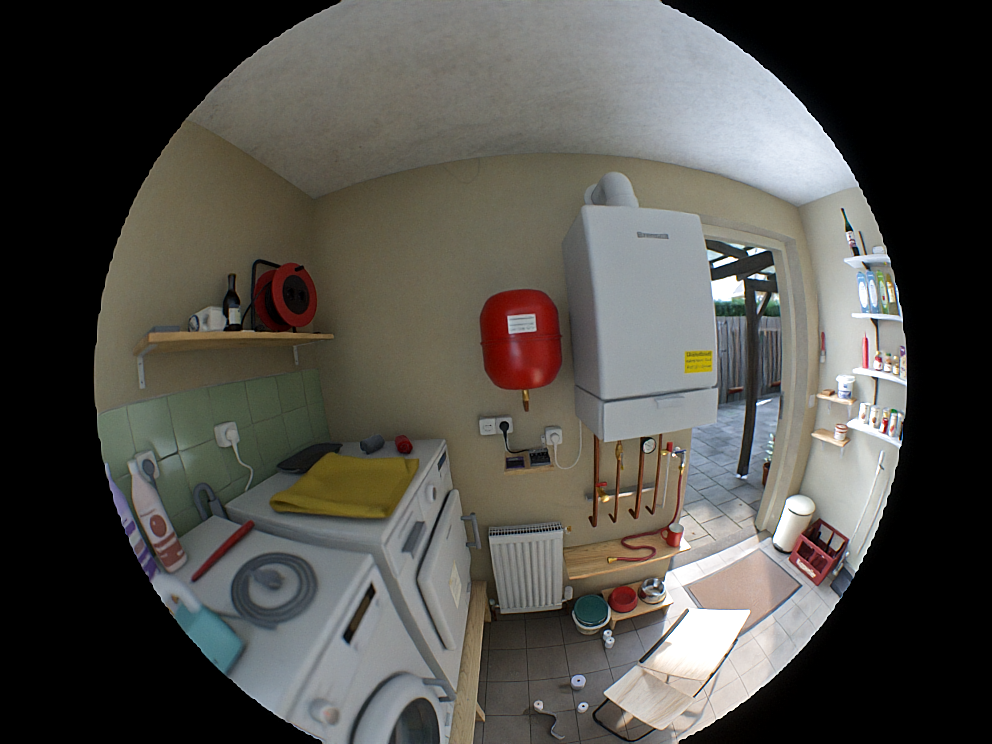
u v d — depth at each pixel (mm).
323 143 645
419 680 323
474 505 1133
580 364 925
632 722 386
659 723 262
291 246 874
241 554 312
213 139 299
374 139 717
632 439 1081
